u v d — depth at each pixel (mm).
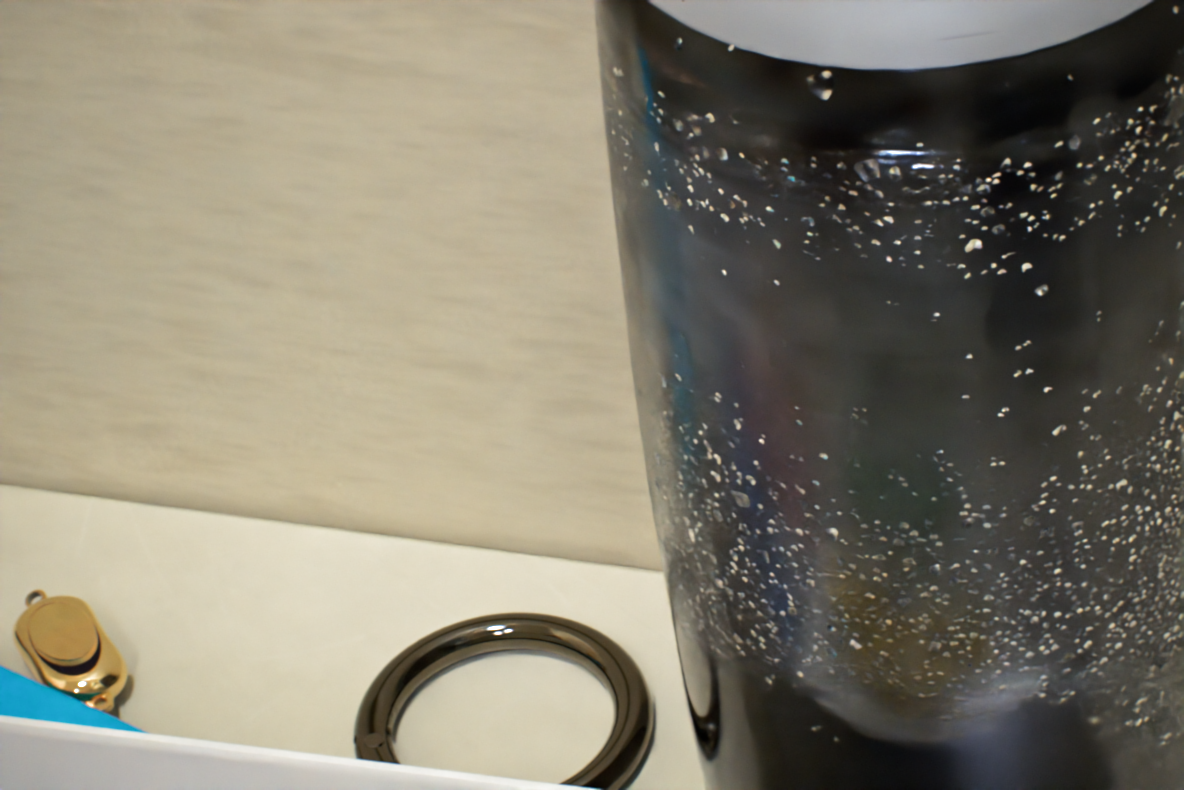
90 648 440
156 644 452
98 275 449
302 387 452
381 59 410
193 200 435
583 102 405
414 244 429
